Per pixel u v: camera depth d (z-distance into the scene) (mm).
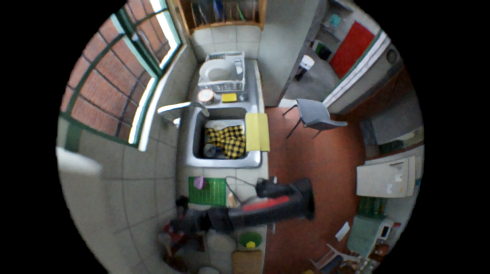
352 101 1198
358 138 1610
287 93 1815
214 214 243
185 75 680
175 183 627
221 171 634
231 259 486
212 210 260
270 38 620
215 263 471
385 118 1137
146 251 205
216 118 863
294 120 1684
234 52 745
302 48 652
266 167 638
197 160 646
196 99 749
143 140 391
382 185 647
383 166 699
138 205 284
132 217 228
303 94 1820
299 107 1186
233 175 629
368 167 1049
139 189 314
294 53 735
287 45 663
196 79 807
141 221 268
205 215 264
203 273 372
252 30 552
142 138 393
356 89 905
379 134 1452
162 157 506
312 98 1804
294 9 287
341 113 1663
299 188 221
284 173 1493
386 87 398
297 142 1597
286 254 1151
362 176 1168
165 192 497
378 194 685
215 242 518
